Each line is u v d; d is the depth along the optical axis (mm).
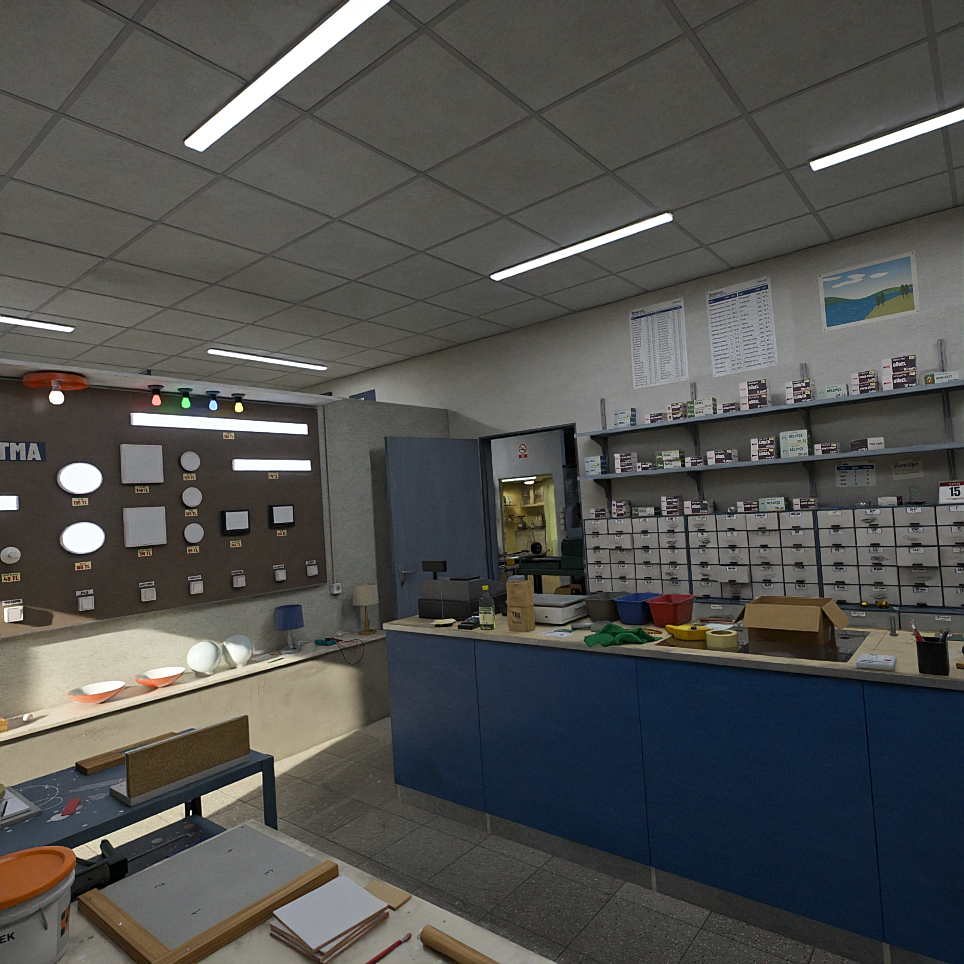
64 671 3337
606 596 3107
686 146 2698
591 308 4904
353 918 1126
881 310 3708
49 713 3160
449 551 5265
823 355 3903
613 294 4613
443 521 5244
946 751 1807
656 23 1981
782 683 2079
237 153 2534
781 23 2016
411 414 5480
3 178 2598
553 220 3329
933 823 1829
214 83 2121
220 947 1111
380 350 5767
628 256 3897
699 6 1923
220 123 2287
